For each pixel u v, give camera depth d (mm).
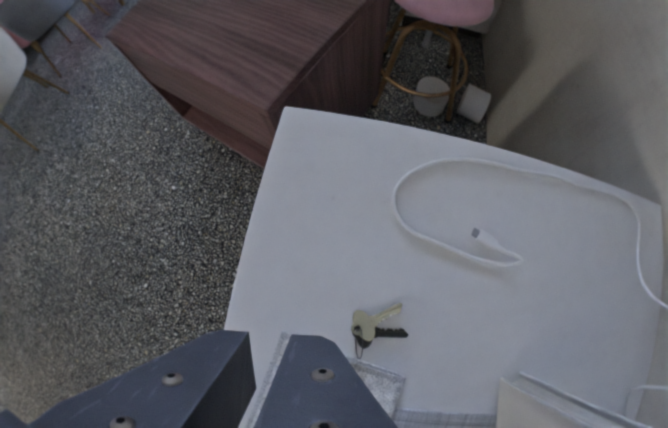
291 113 307
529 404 166
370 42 697
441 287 254
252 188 1103
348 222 275
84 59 1445
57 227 1145
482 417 215
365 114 1144
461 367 234
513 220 263
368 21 609
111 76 1351
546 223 259
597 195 260
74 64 1452
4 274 1114
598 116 415
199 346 82
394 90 1164
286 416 53
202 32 549
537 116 681
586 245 248
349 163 289
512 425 182
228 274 1032
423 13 642
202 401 57
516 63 827
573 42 482
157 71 666
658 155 256
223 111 661
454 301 250
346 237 272
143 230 1098
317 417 53
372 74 864
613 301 229
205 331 986
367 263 265
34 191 1221
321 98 647
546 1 582
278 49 514
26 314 1042
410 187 279
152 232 1093
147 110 1248
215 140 1167
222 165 1137
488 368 231
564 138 543
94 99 1322
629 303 224
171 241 1078
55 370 961
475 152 283
